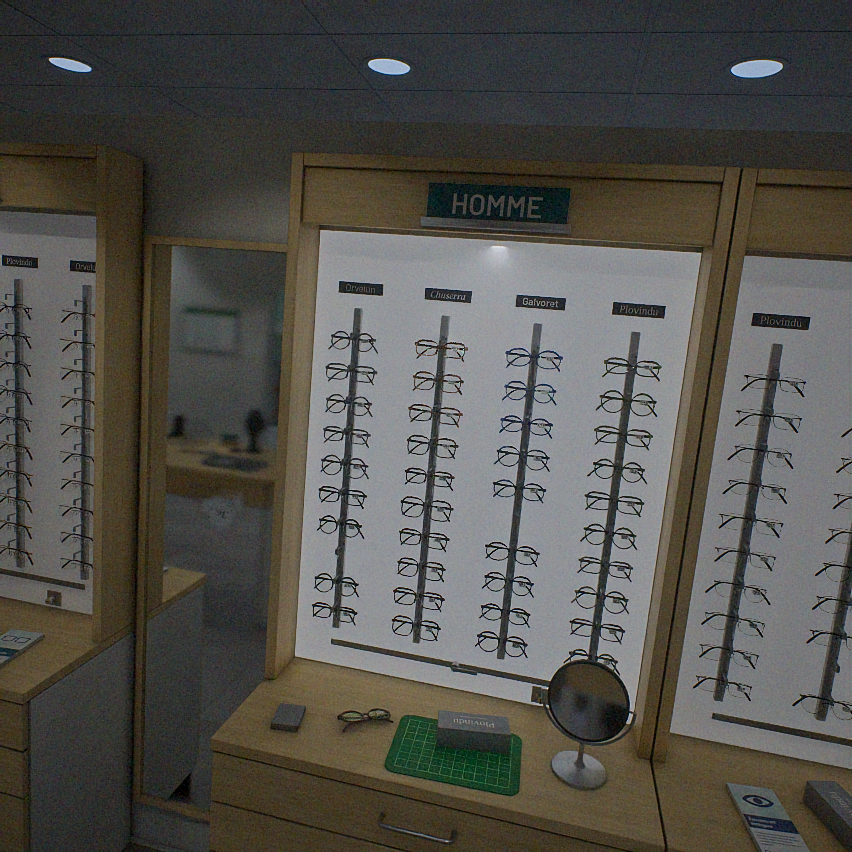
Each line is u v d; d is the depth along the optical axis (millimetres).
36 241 1897
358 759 1479
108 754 1971
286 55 2802
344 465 1731
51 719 1718
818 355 1491
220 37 2666
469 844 1403
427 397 1703
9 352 1967
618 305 1565
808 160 1473
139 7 2462
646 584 1643
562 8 2189
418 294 1673
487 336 1649
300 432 1740
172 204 1825
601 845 1338
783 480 1541
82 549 1978
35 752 1676
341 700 1700
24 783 1659
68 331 1913
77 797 1856
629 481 1571
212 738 1508
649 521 1621
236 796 1518
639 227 1430
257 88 3251
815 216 1353
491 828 1386
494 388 1662
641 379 1581
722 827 1368
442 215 1511
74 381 1931
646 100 2959
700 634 1630
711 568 1603
